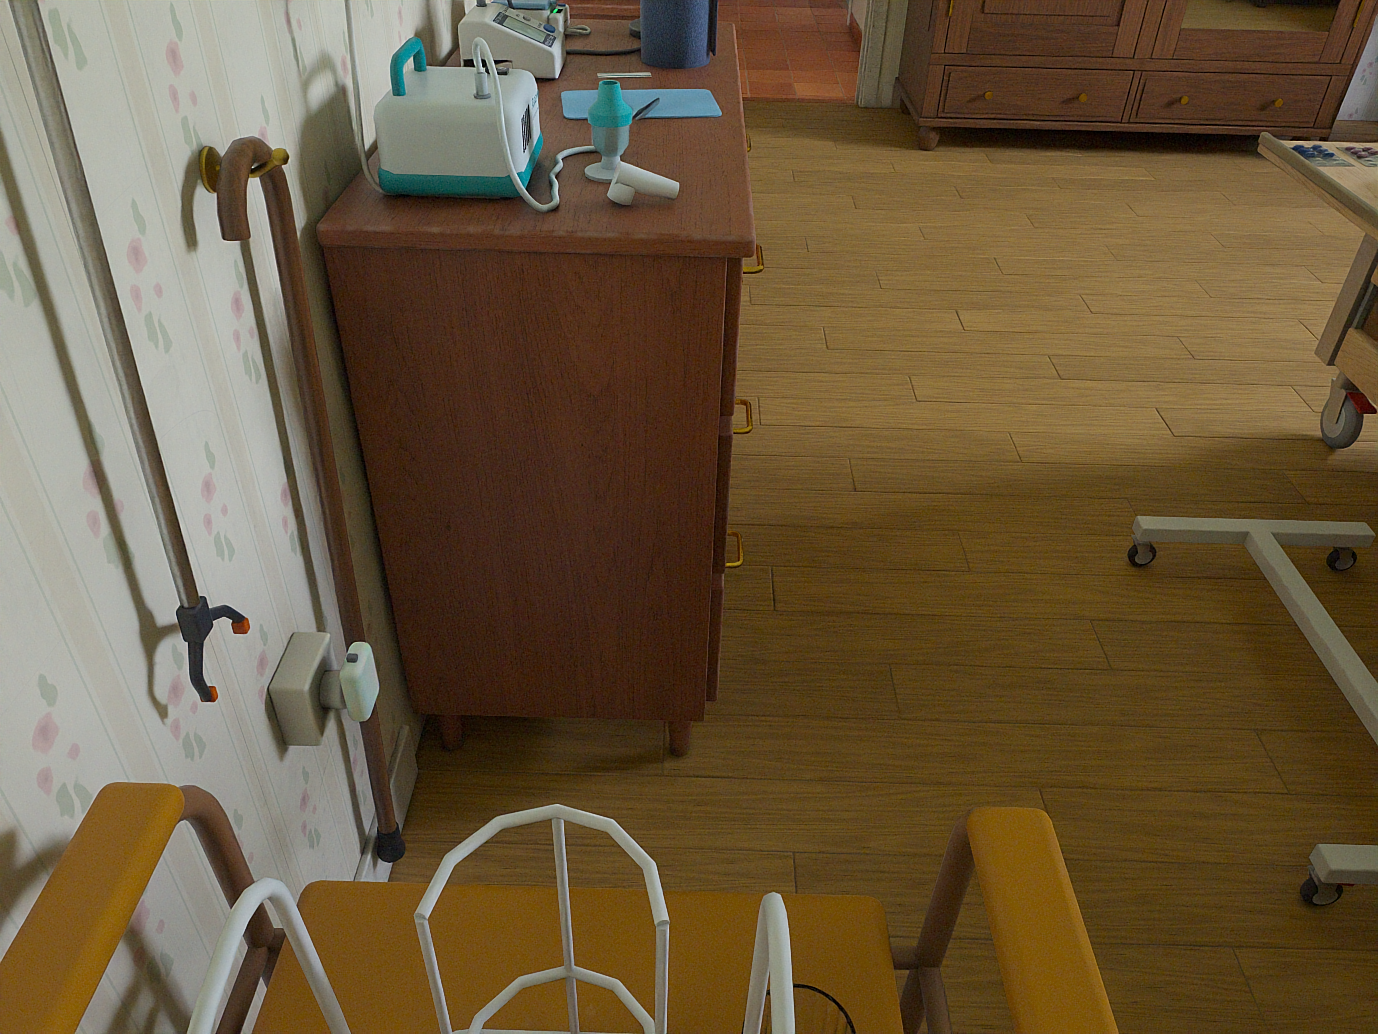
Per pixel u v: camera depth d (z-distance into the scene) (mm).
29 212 617
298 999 709
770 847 1440
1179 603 1869
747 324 2724
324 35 1096
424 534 1293
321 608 1135
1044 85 3731
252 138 841
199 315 834
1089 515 2077
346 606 1118
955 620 1820
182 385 809
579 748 1573
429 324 1121
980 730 1619
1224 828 1481
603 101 1126
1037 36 3638
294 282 934
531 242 1051
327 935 747
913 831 1466
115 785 623
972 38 3646
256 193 936
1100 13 3593
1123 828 1477
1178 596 1884
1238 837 1469
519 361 1146
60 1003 517
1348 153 1497
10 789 614
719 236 1046
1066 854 1441
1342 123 4317
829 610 1835
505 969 729
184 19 796
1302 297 2930
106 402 704
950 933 778
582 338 1128
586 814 528
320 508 1063
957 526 2039
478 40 1028
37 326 627
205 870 872
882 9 4127
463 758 1553
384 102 1055
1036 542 2004
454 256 1074
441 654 1416
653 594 1345
